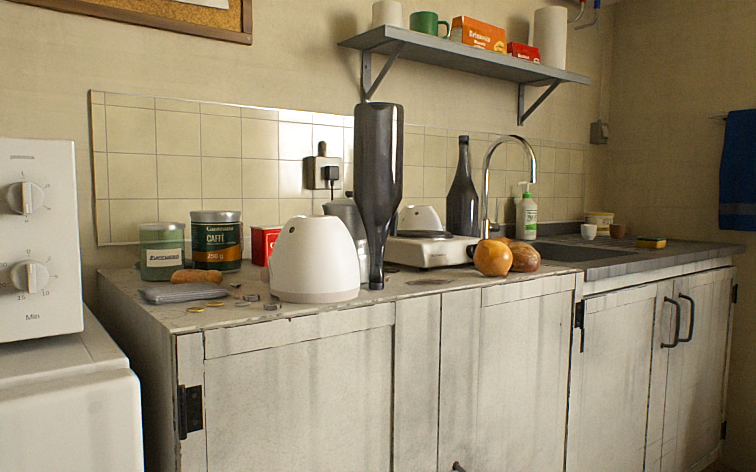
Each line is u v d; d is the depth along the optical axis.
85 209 1.080
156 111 1.140
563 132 2.087
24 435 0.511
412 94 1.592
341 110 1.442
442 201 1.698
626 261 1.317
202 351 0.651
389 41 1.363
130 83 1.111
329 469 0.794
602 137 2.185
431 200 1.667
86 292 1.095
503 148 1.858
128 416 0.569
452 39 1.534
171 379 0.647
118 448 0.566
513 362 1.051
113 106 1.087
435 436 0.924
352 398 0.809
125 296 0.866
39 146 0.631
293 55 1.338
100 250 1.104
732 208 1.862
